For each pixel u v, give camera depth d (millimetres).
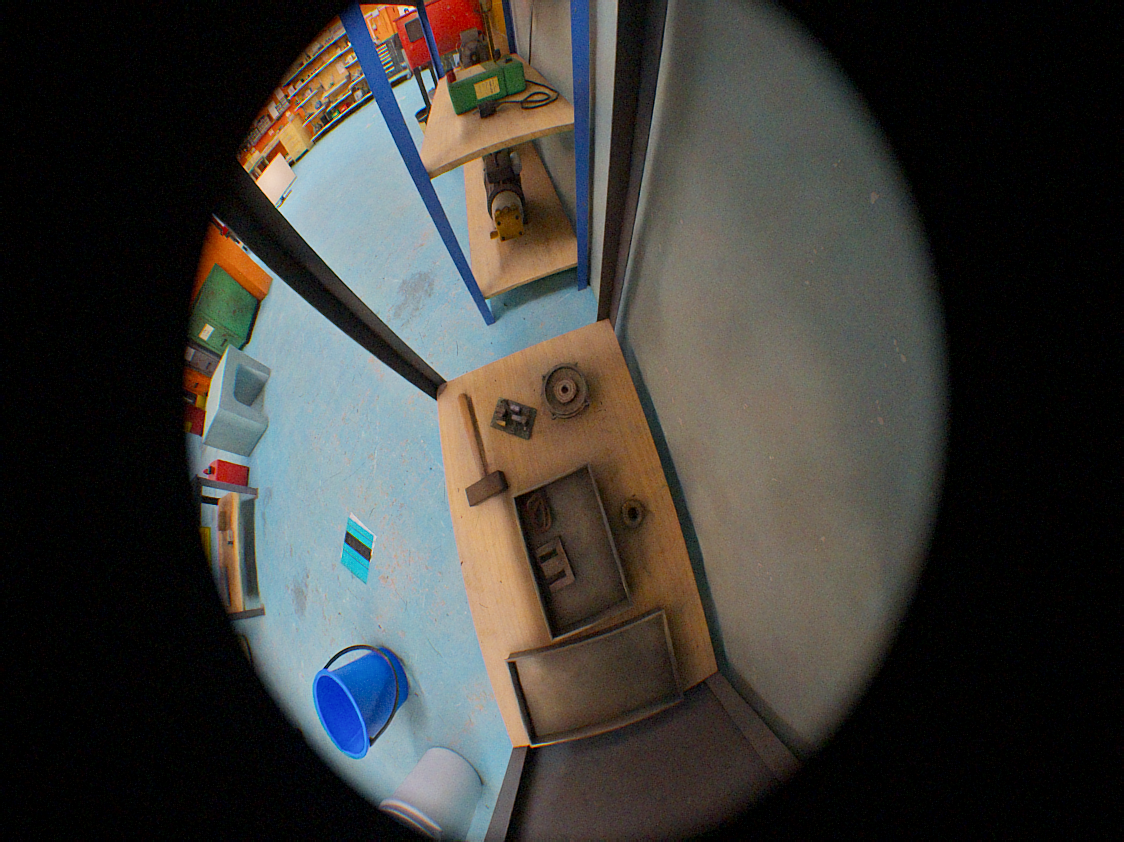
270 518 737
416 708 533
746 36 103
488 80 480
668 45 187
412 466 801
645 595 494
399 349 495
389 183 1470
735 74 138
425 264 1098
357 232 1306
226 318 904
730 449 353
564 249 867
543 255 864
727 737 268
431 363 920
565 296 970
